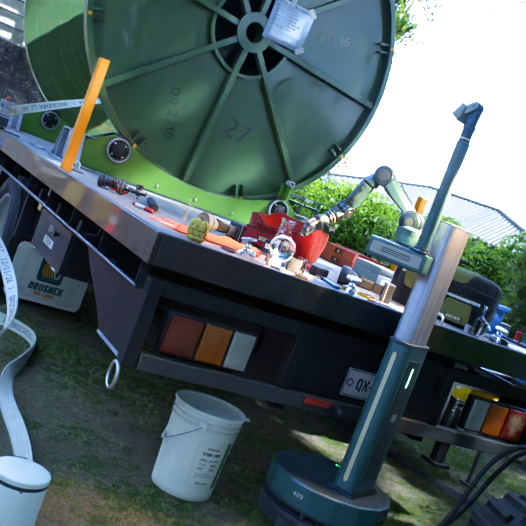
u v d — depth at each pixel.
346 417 3.567
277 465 3.384
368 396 3.328
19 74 9.557
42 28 7.052
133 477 3.324
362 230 14.569
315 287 3.260
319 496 3.225
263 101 5.893
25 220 5.029
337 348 3.494
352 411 3.574
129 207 3.618
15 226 5.161
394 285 3.825
